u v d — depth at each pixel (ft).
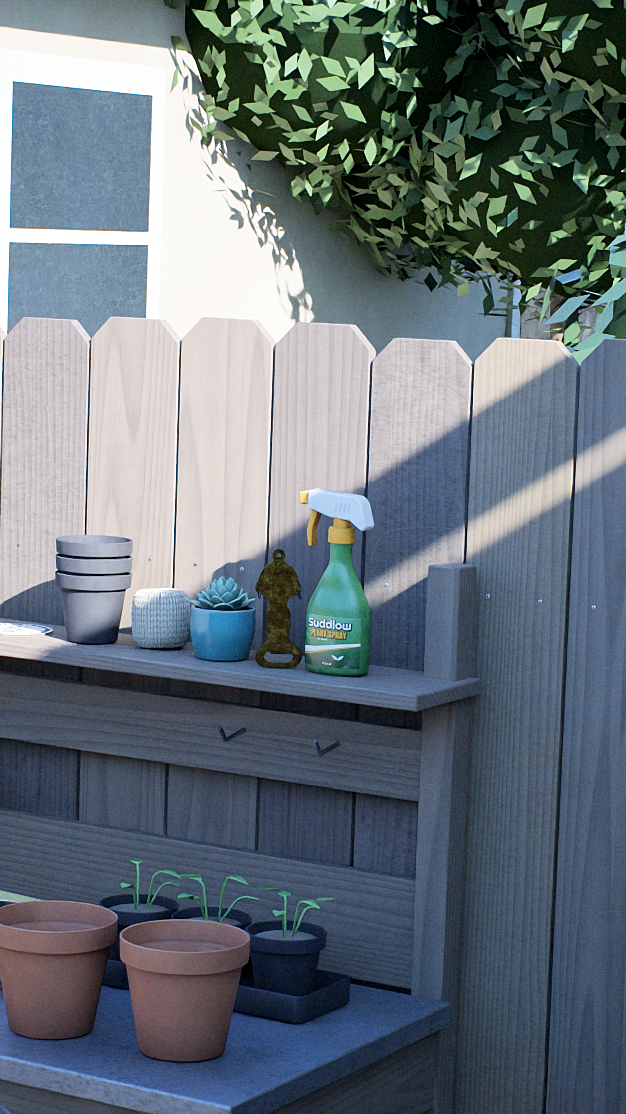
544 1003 11.393
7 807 12.712
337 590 11.237
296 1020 10.954
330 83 35.311
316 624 11.275
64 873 12.375
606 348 11.008
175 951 10.279
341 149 36.221
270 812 11.991
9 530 12.574
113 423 12.236
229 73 36.391
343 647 11.224
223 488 11.974
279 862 11.794
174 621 11.732
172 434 12.084
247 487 11.912
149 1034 10.424
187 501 12.074
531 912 11.389
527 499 11.240
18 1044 10.577
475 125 36.397
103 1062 10.390
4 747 12.692
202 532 12.048
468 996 11.571
